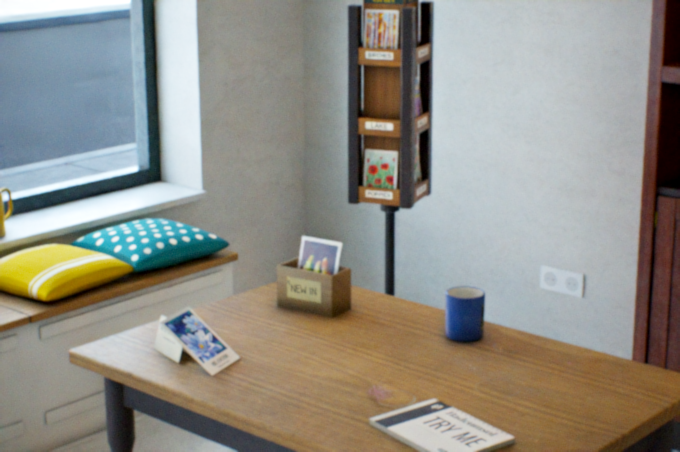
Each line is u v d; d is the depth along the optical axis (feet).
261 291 10.067
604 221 14.450
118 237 14.137
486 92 15.148
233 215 16.490
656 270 12.806
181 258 14.104
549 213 14.908
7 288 13.175
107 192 15.868
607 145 14.233
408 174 13.049
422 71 13.315
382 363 8.626
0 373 12.587
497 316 15.696
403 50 12.749
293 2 16.627
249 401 8.037
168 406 8.607
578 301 14.887
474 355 8.755
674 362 12.901
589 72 14.199
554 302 15.109
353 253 17.047
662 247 12.711
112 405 8.929
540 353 8.784
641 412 7.847
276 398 8.079
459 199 15.721
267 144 16.722
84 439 13.469
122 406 8.932
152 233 14.155
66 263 13.292
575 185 14.604
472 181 15.538
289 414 7.846
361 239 16.905
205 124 15.870
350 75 13.016
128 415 8.972
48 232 14.302
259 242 16.924
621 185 14.218
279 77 16.674
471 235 15.710
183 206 15.835
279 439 7.654
